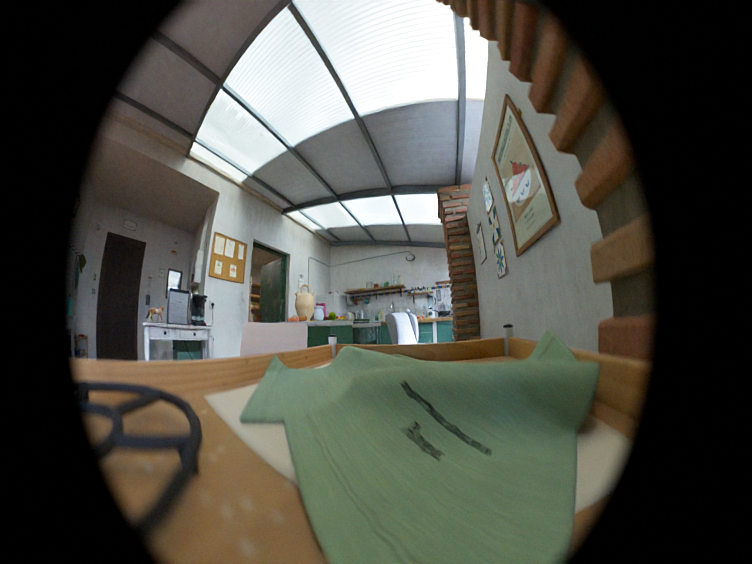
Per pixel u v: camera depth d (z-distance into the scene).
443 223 1.826
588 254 0.183
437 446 0.082
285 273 3.288
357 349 0.281
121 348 1.104
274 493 0.055
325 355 0.400
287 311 3.200
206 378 0.155
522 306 0.579
